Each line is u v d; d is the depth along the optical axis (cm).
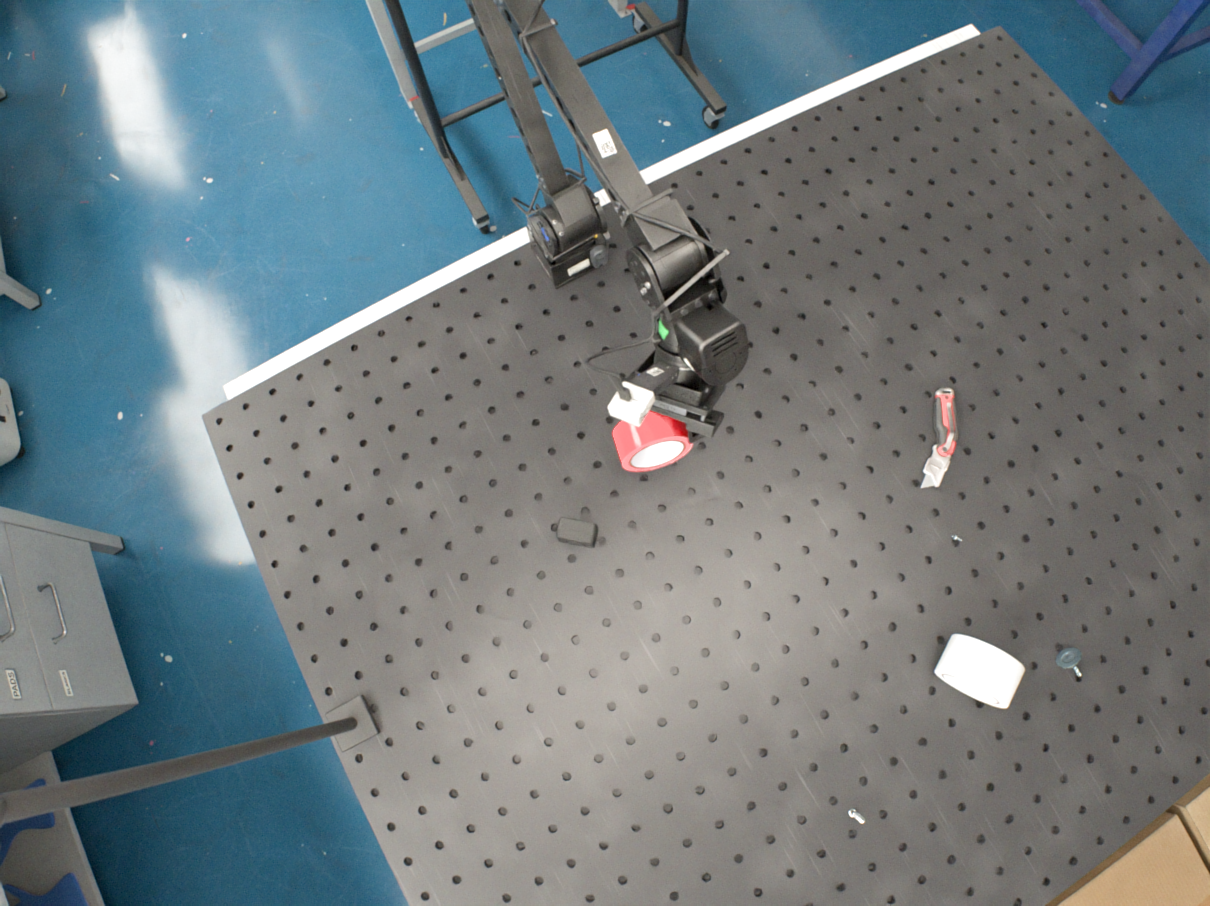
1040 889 88.1
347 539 104.9
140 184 220.5
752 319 112.8
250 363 200.4
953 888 88.9
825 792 93.2
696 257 71.0
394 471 107.6
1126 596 98.8
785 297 113.7
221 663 177.0
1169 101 218.7
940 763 93.6
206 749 170.9
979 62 126.6
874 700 96.3
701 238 69.8
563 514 105.0
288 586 103.2
